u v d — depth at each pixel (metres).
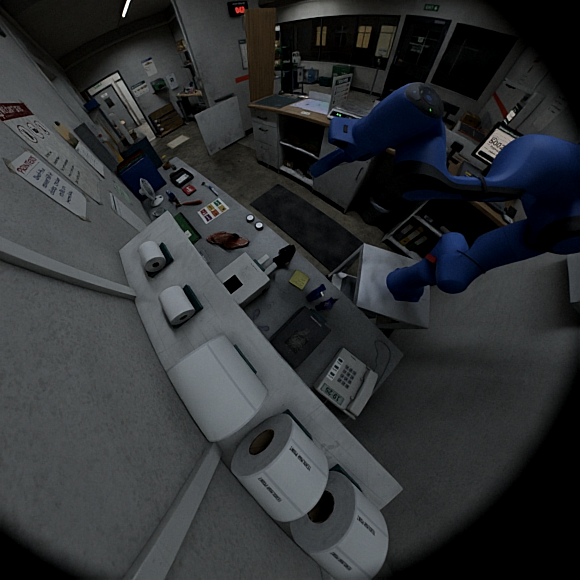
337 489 0.088
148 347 0.265
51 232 0.211
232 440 0.176
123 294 0.299
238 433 0.180
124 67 2.357
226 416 0.127
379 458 0.304
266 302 0.718
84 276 0.220
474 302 0.436
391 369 0.452
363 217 1.530
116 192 0.766
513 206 0.374
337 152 0.315
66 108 0.702
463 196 0.152
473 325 0.377
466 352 0.337
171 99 3.580
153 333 0.286
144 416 0.148
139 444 0.112
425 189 0.179
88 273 0.233
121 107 4.730
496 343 0.237
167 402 0.197
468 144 0.545
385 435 0.373
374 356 0.498
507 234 0.160
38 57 0.567
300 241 1.611
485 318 0.336
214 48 1.424
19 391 0.062
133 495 0.063
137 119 5.370
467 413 0.189
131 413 0.138
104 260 0.327
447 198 0.178
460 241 0.314
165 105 3.576
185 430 0.174
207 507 0.085
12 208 0.146
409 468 0.199
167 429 0.155
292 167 1.942
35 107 0.316
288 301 0.697
